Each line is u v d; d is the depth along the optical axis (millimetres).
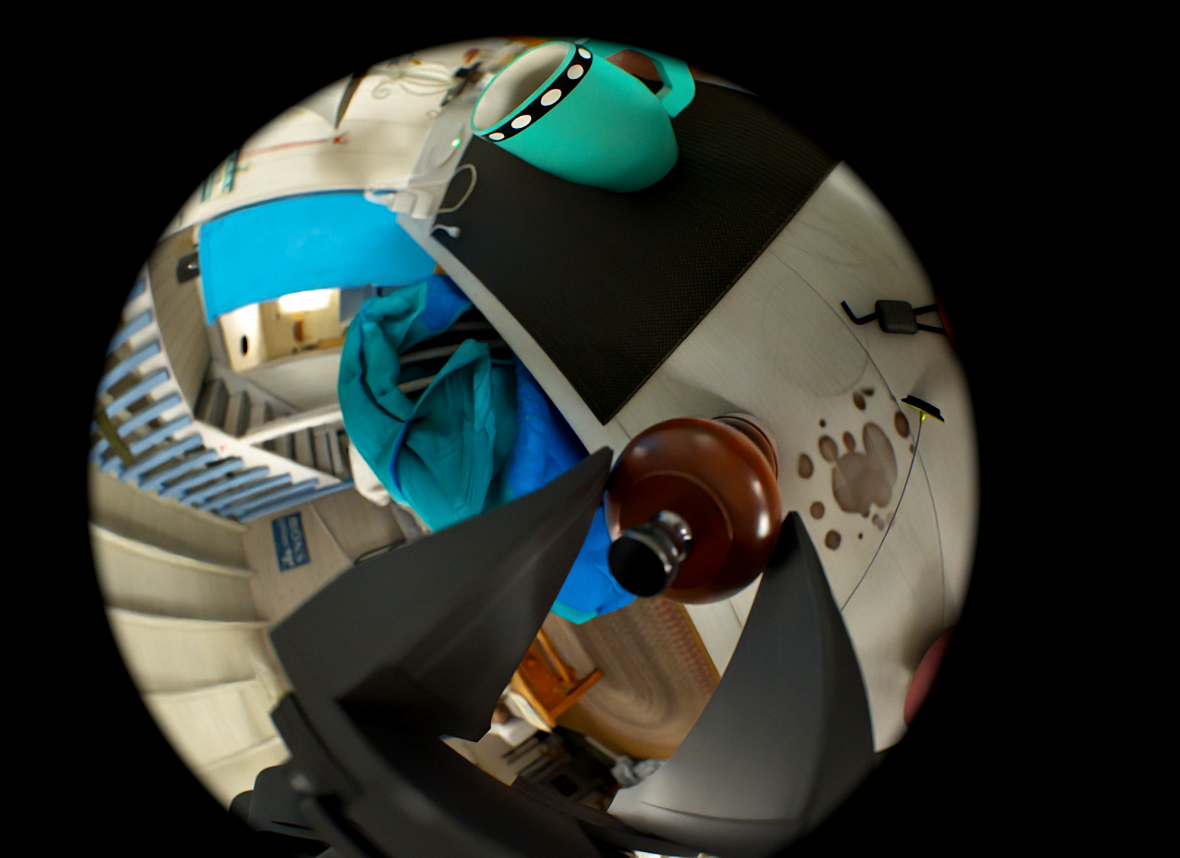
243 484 2225
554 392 218
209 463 1817
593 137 50
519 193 163
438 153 212
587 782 1692
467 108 131
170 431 619
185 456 1240
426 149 250
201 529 1447
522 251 189
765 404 103
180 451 771
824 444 81
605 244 135
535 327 209
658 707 1157
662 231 104
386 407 235
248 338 2135
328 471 2480
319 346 2054
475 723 62
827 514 84
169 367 420
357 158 309
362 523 3148
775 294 76
